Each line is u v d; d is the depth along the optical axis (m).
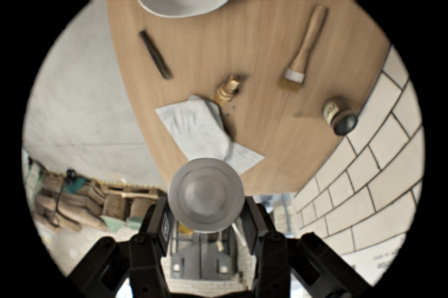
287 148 0.486
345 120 0.354
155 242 0.072
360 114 0.356
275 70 0.292
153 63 0.271
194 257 2.509
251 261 1.629
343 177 0.441
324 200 0.539
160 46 0.245
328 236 0.472
